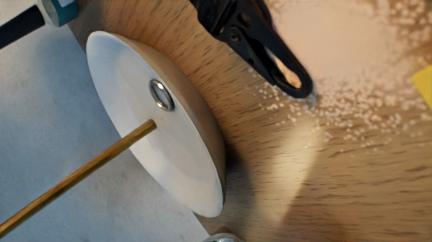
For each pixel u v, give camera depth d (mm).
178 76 223
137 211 382
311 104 165
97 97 384
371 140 148
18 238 335
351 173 168
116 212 374
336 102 151
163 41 231
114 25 272
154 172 322
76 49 383
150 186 391
